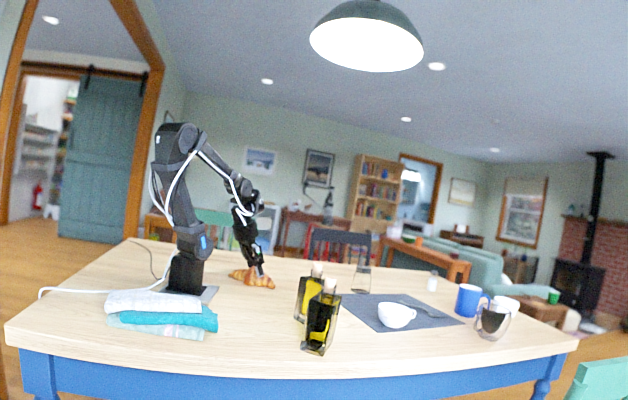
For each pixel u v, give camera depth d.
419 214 8.229
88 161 3.576
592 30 1.455
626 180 3.600
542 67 2.112
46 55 3.324
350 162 5.676
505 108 3.201
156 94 3.081
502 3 1.548
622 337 2.846
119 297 0.586
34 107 3.841
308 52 2.894
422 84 3.143
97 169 3.630
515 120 3.483
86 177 3.602
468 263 2.457
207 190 5.113
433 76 2.879
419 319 0.886
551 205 4.914
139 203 3.157
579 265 3.592
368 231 5.657
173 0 2.150
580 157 4.180
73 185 3.566
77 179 3.573
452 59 2.440
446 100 3.440
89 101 3.513
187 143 0.683
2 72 0.809
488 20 1.761
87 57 3.482
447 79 2.867
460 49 2.240
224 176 0.833
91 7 2.246
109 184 3.688
